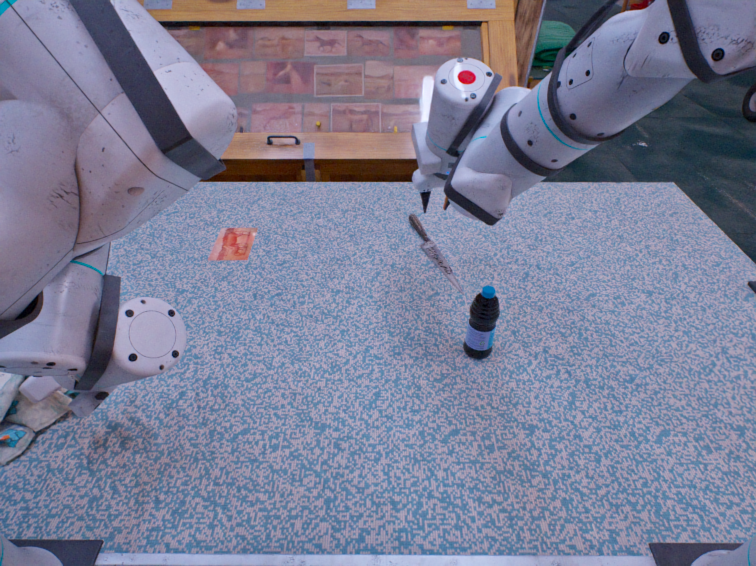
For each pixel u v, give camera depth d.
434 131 0.811
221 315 1.052
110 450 0.799
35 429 0.812
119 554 0.636
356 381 0.910
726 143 3.719
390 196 1.461
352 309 1.067
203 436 0.819
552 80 0.529
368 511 0.720
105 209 0.249
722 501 0.731
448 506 0.725
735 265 1.190
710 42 0.371
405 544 0.683
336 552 0.675
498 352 0.967
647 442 0.809
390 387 0.899
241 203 1.429
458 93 0.726
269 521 0.709
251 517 0.713
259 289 1.121
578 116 0.517
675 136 3.826
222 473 0.767
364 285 1.132
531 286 1.128
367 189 1.495
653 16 0.402
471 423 0.838
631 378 0.915
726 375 0.920
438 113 0.768
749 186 3.180
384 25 1.729
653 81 0.441
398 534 0.694
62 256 0.265
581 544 0.683
